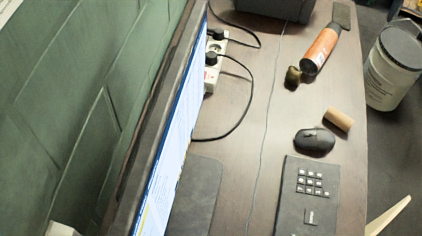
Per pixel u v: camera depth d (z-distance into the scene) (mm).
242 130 908
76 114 547
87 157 625
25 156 413
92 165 657
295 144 892
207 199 788
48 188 490
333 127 926
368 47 2178
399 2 2178
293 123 927
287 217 767
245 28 1110
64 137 519
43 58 413
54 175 508
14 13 325
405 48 1635
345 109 962
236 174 840
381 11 2430
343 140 905
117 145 794
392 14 2293
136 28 744
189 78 576
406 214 1541
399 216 1536
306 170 833
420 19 2454
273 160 865
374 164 1698
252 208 790
